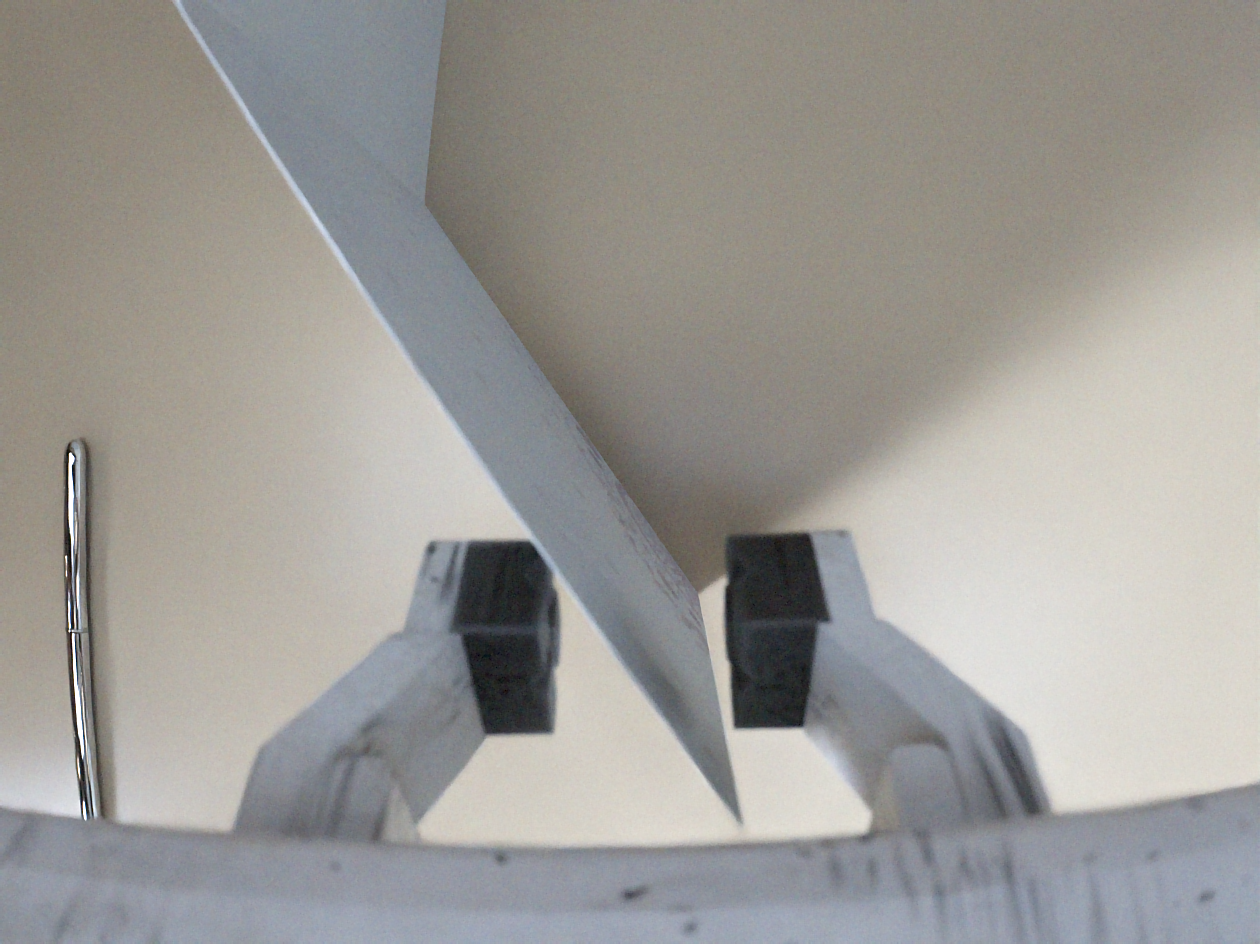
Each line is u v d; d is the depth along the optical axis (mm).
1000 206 232
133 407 242
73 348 242
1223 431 231
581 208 236
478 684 100
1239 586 232
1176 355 231
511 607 97
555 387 237
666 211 235
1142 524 233
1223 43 227
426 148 233
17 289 242
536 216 236
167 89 238
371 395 239
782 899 60
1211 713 234
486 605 98
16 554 245
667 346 236
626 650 97
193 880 61
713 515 237
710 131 234
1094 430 233
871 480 235
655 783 240
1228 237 229
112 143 240
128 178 240
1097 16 228
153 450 242
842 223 233
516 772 241
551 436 163
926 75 231
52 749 247
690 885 61
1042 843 62
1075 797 236
